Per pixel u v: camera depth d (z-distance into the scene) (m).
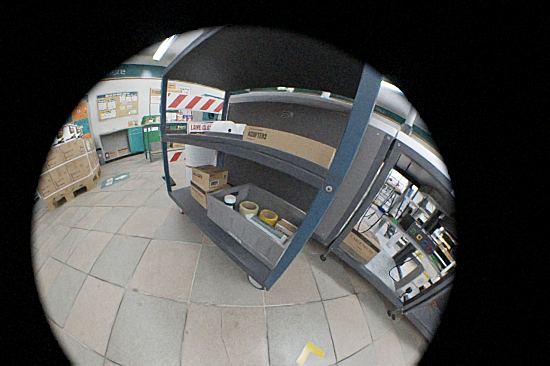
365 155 0.351
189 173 0.991
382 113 1.397
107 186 1.055
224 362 0.327
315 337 0.421
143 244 0.614
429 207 0.775
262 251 0.448
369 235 0.623
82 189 0.954
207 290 0.523
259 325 0.450
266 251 0.434
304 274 0.669
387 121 0.202
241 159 0.849
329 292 0.599
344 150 0.119
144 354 0.270
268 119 0.564
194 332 0.387
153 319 0.376
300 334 0.431
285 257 0.290
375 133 0.267
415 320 0.306
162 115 0.396
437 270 0.212
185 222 0.807
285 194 0.756
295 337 0.421
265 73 0.259
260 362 0.341
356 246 0.659
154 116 1.434
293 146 0.250
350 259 0.624
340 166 0.134
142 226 0.708
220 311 0.468
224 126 0.348
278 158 0.197
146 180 1.234
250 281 0.568
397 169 0.471
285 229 0.553
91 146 0.910
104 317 0.294
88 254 0.448
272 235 0.534
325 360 0.340
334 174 0.146
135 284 0.450
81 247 0.454
